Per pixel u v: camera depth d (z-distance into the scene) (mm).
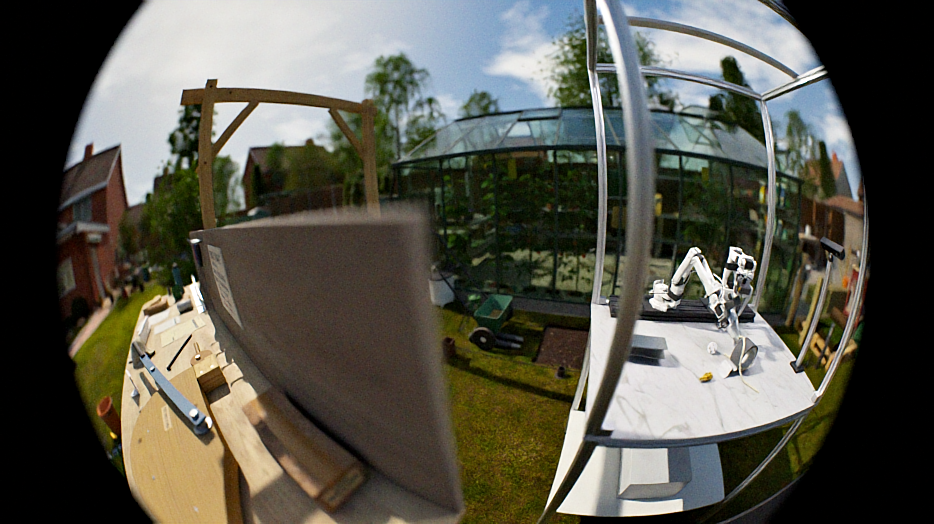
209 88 637
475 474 964
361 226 160
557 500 509
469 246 3974
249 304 376
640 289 296
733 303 407
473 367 1838
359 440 295
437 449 201
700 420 306
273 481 249
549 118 2962
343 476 266
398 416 210
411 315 160
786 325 1074
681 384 433
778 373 251
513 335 2137
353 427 284
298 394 377
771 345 362
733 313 435
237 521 112
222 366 539
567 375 1635
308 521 195
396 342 175
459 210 3070
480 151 2424
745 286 387
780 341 344
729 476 377
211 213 838
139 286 3052
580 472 433
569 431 956
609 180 4592
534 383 1609
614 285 2215
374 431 252
